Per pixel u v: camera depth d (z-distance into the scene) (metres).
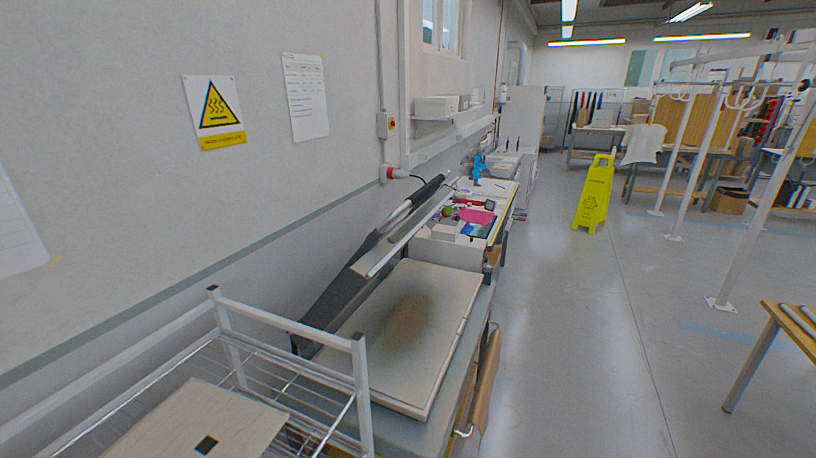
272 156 1.094
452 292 1.510
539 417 1.839
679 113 4.365
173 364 0.843
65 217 0.641
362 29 1.453
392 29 1.696
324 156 1.345
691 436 1.736
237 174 0.981
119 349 0.763
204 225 0.909
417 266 1.725
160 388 0.866
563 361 2.206
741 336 2.412
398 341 1.226
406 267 1.717
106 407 0.718
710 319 2.586
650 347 2.318
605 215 4.203
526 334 2.445
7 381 0.602
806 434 1.742
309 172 1.276
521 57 4.865
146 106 0.738
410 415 0.980
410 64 1.956
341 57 1.348
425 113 2.017
